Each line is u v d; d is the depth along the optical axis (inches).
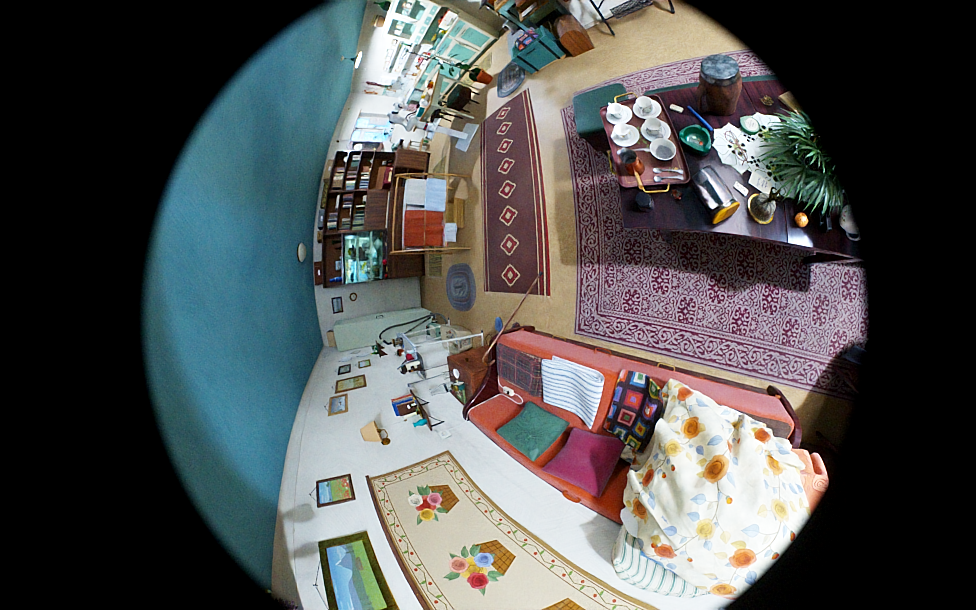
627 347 45.46
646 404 26.42
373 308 139.61
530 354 49.02
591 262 49.80
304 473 21.76
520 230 67.35
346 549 9.91
